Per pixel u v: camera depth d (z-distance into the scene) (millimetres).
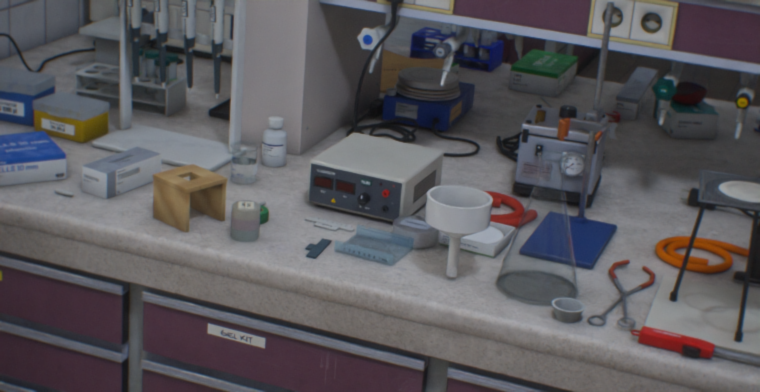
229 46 2593
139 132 2740
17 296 2446
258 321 2264
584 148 2517
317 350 2245
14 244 2391
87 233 2312
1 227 2382
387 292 2139
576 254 2312
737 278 2278
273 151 2628
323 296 2178
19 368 2499
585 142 2516
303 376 2272
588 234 2403
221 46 2583
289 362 2273
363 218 2424
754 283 2267
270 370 2293
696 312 2143
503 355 2099
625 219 2522
